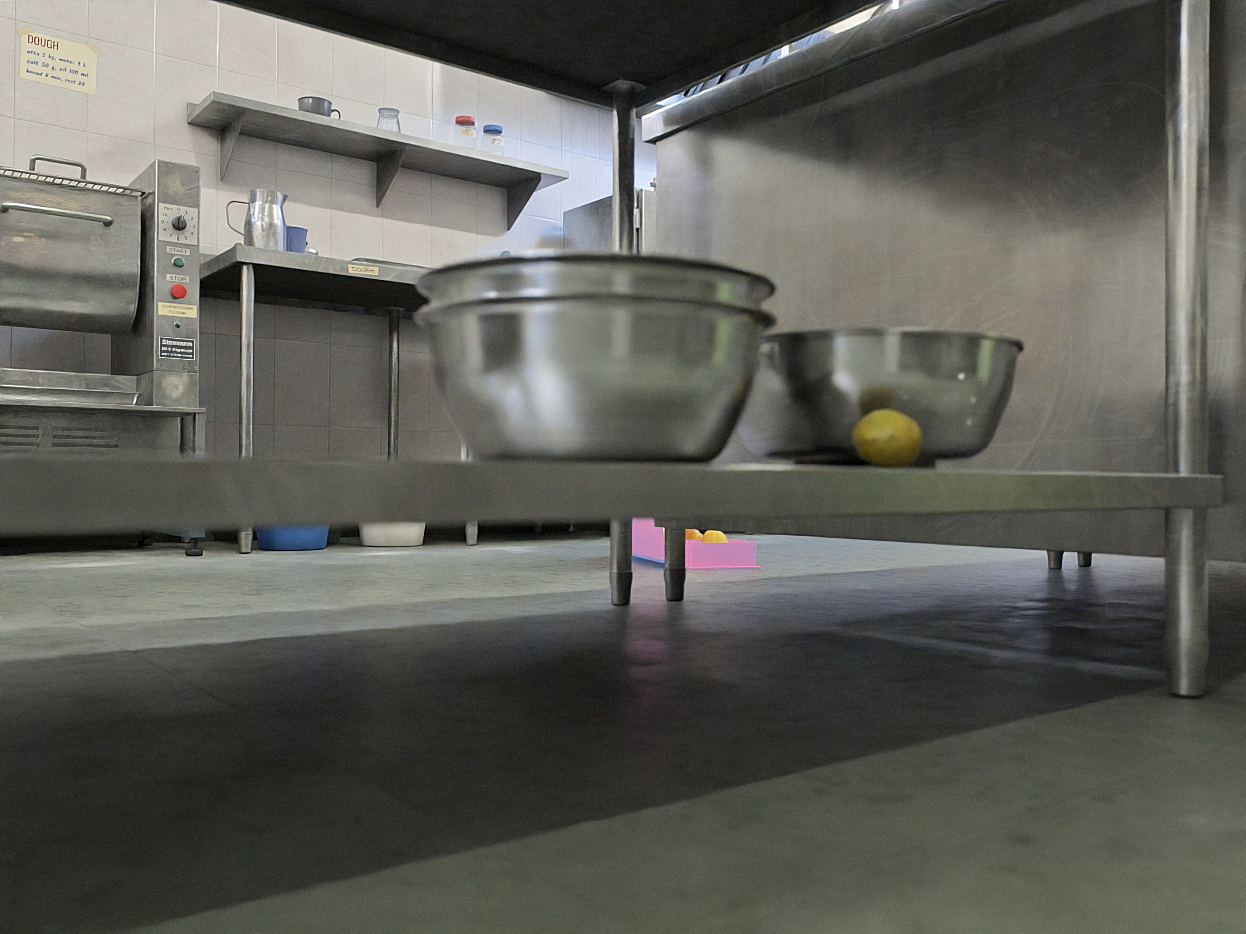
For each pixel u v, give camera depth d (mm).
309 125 3510
